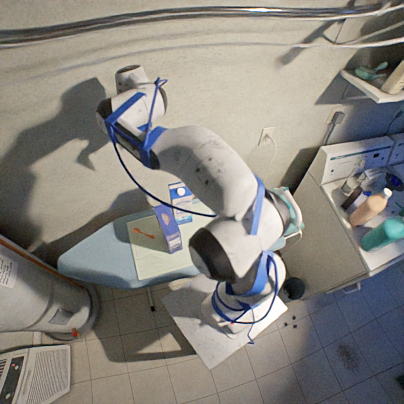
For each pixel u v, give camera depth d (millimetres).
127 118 478
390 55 792
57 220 1142
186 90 751
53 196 980
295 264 1623
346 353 1369
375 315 1510
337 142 1278
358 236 974
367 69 722
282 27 606
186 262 964
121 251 991
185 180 384
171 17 518
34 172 822
